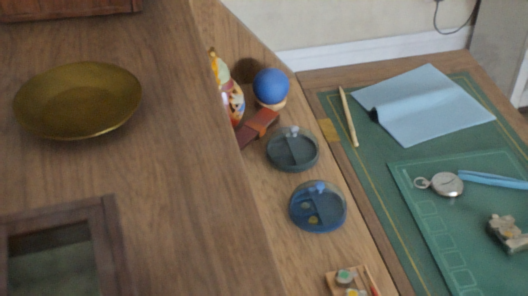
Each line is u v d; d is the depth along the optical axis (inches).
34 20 33.85
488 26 95.65
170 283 22.10
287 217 40.09
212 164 26.23
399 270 37.27
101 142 27.15
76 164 26.21
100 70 29.84
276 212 40.38
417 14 96.75
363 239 38.86
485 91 49.25
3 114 28.43
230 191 25.17
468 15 99.02
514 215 40.16
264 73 46.17
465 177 42.20
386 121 46.42
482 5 96.32
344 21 94.60
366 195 41.45
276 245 38.52
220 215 24.29
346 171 42.99
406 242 38.71
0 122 28.05
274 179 42.42
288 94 48.79
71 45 32.23
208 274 22.37
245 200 24.83
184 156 26.56
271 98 46.25
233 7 89.02
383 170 43.05
